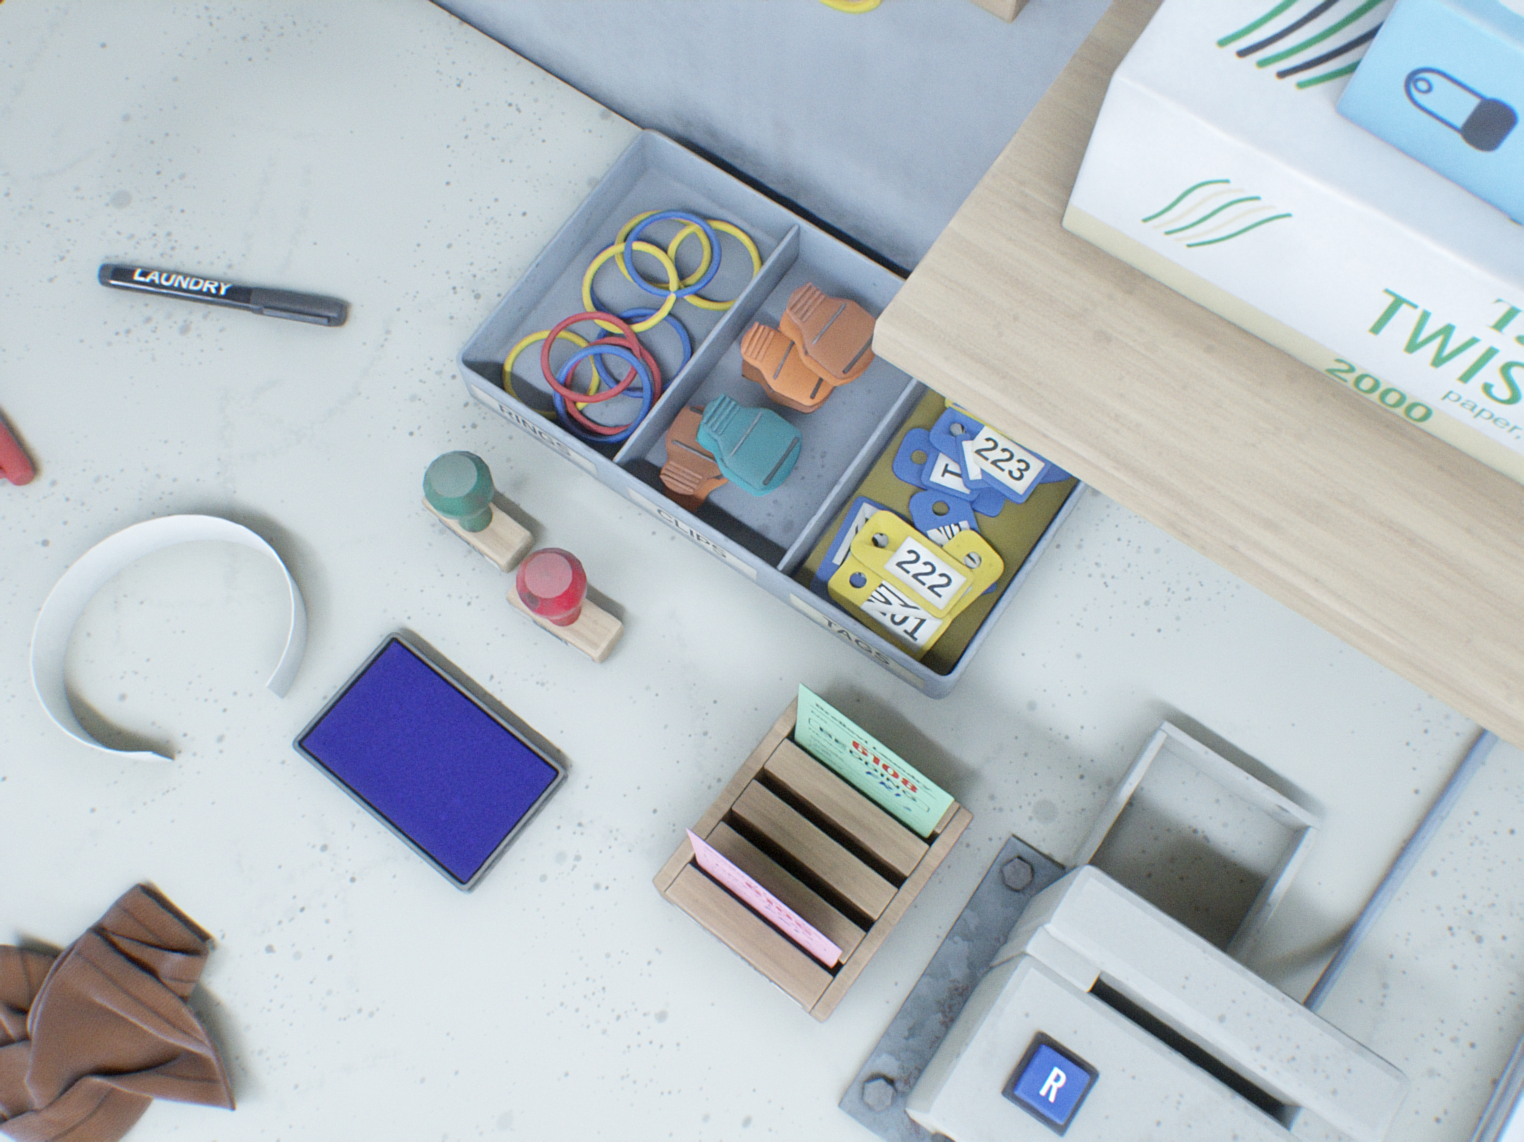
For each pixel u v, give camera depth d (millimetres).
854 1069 714
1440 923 733
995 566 768
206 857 746
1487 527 402
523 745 758
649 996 725
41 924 737
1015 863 730
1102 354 418
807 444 806
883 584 766
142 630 781
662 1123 707
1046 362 418
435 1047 718
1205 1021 600
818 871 690
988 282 425
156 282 827
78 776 758
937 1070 644
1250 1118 598
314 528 797
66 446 812
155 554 794
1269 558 400
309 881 742
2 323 835
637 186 852
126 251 848
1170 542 792
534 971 728
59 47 889
